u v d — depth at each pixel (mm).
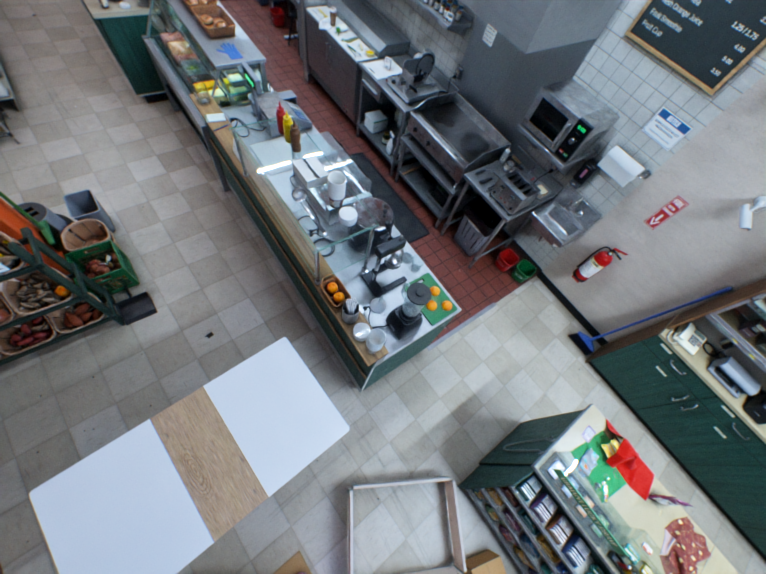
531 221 3106
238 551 2171
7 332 2357
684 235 2470
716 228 2299
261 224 2858
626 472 1992
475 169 3174
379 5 3873
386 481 2530
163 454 1712
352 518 2187
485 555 2360
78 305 2579
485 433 2849
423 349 2989
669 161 2341
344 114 4486
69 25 4231
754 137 1963
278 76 4589
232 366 2698
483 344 3253
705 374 2490
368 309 2165
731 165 2096
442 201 3661
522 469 2079
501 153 3231
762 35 1761
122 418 2385
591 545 1793
